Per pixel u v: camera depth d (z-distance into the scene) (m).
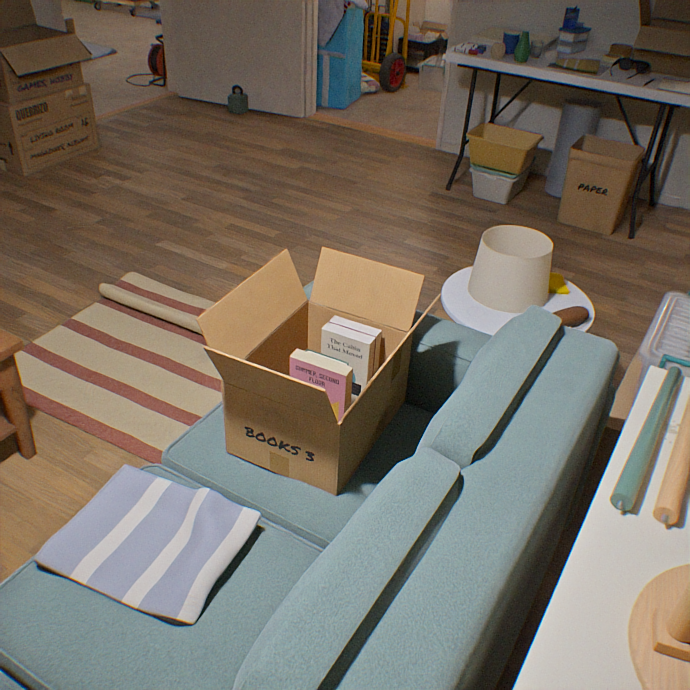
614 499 1.124
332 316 1.797
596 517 1.116
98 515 1.441
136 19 7.243
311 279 3.163
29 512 2.031
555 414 1.275
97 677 1.198
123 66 5.816
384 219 3.694
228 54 4.879
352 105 5.238
